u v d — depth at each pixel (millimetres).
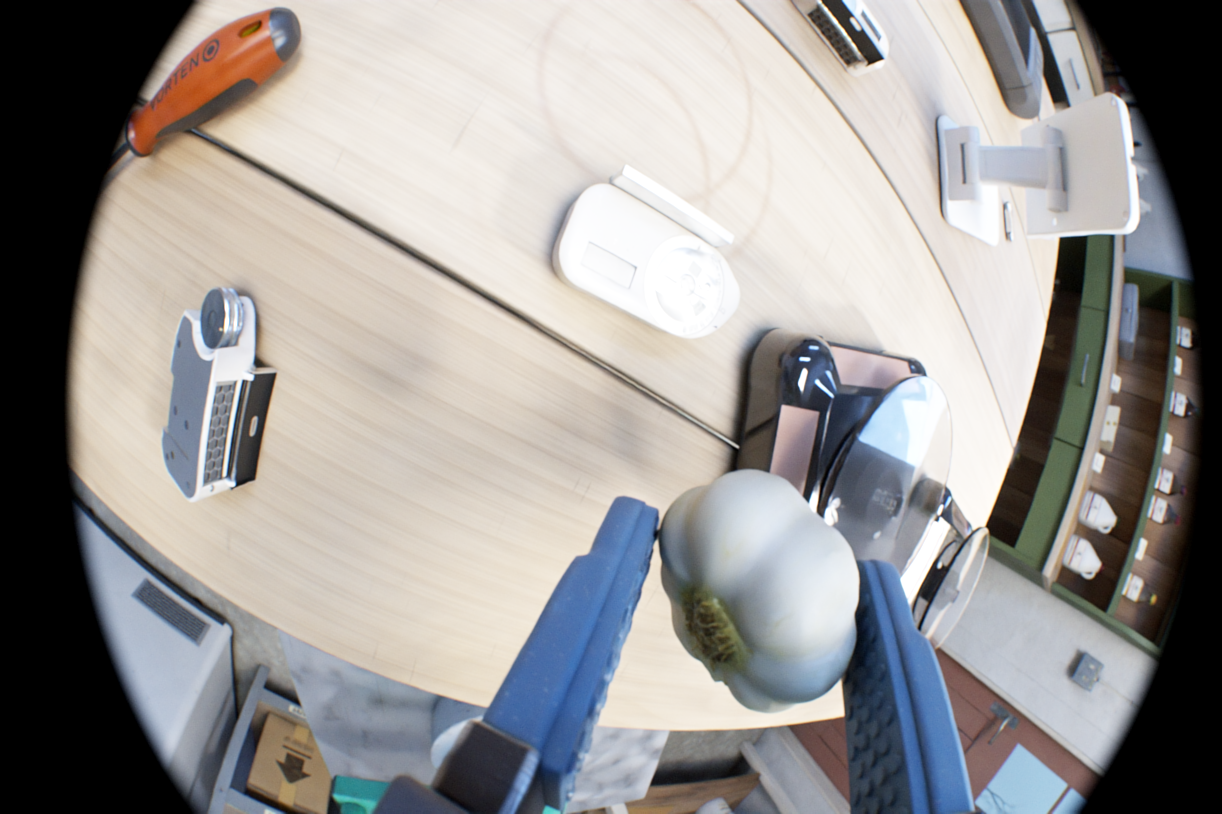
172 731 348
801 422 141
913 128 173
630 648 177
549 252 127
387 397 118
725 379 161
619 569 69
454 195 112
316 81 83
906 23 157
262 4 62
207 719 532
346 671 278
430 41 94
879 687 54
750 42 131
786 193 153
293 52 69
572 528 152
